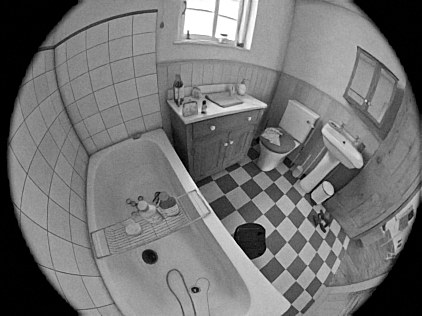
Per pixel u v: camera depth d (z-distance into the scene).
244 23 0.716
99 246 0.339
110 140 0.775
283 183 1.420
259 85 1.288
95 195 0.537
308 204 1.224
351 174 0.924
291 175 1.519
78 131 0.539
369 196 0.604
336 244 0.811
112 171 0.828
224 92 1.067
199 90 0.847
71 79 0.304
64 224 0.207
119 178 0.910
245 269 0.398
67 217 0.249
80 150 0.568
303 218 1.101
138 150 0.925
